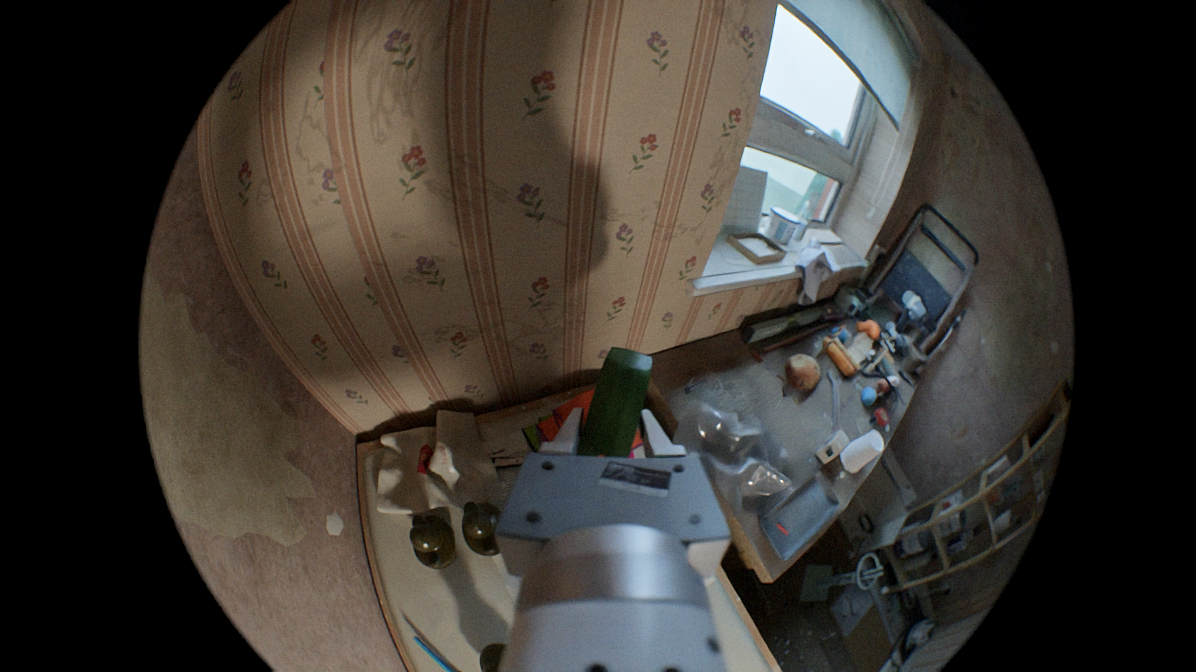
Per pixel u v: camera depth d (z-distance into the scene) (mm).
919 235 746
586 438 229
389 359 364
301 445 251
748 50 214
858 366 658
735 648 253
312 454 273
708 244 476
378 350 343
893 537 723
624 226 383
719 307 645
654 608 61
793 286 744
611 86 230
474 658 215
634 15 163
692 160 338
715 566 110
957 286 605
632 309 523
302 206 162
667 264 473
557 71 199
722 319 693
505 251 337
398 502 345
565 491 136
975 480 446
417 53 125
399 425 477
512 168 265
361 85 118
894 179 613
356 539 291
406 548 316
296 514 178
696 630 55
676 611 61
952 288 636
